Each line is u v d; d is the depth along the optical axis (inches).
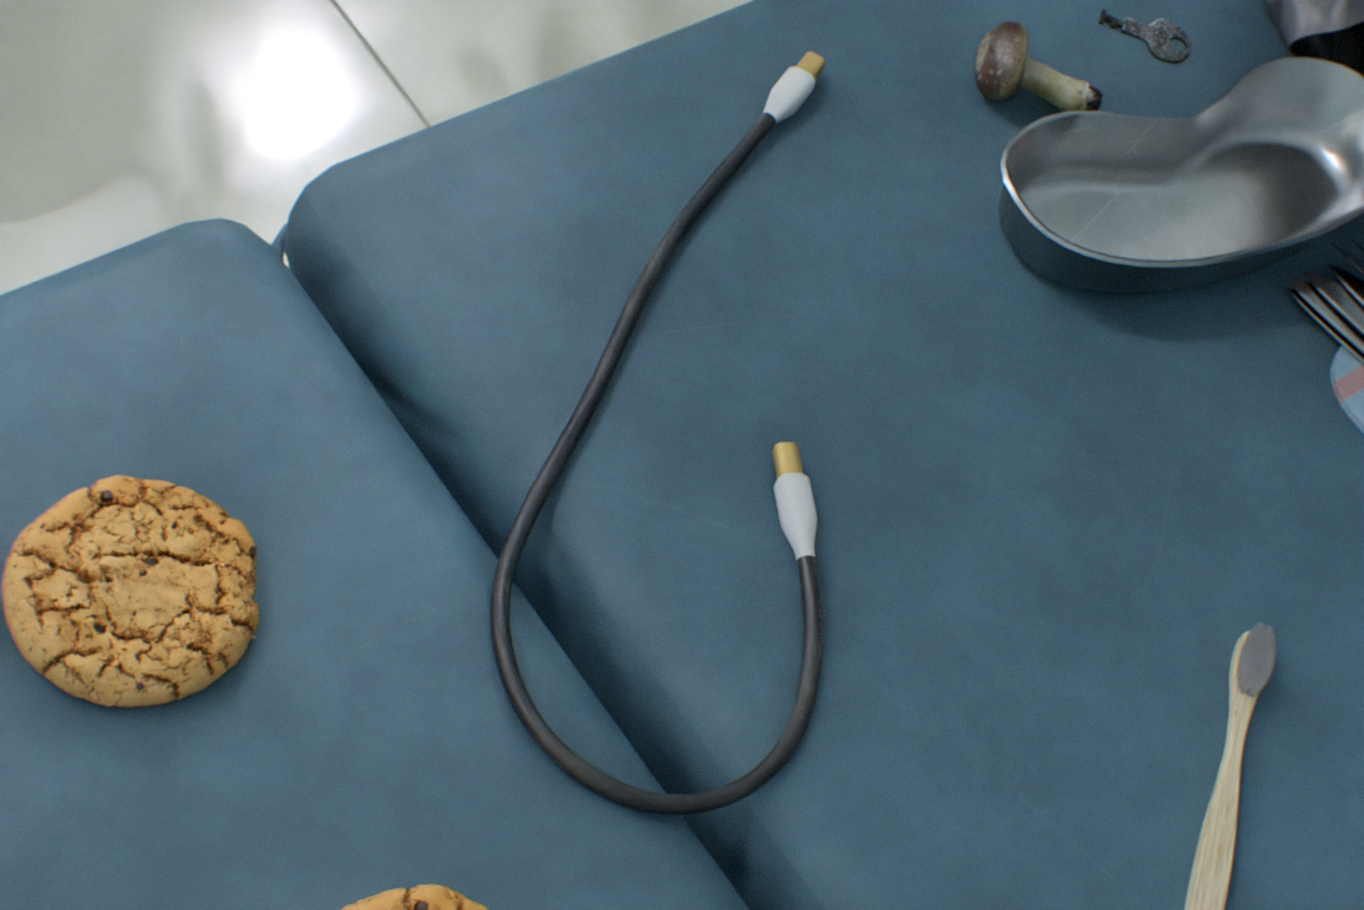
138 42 72.78
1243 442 38.10
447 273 36.05
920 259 38.54
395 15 75.95
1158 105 41.86
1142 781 34.15
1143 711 34.81
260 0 74.91
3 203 68.35
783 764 32.67
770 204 38.39
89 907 29.40
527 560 34.76
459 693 32.24
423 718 31.91
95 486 31.98
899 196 39.18
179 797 30.46
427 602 32.89
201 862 30.06
